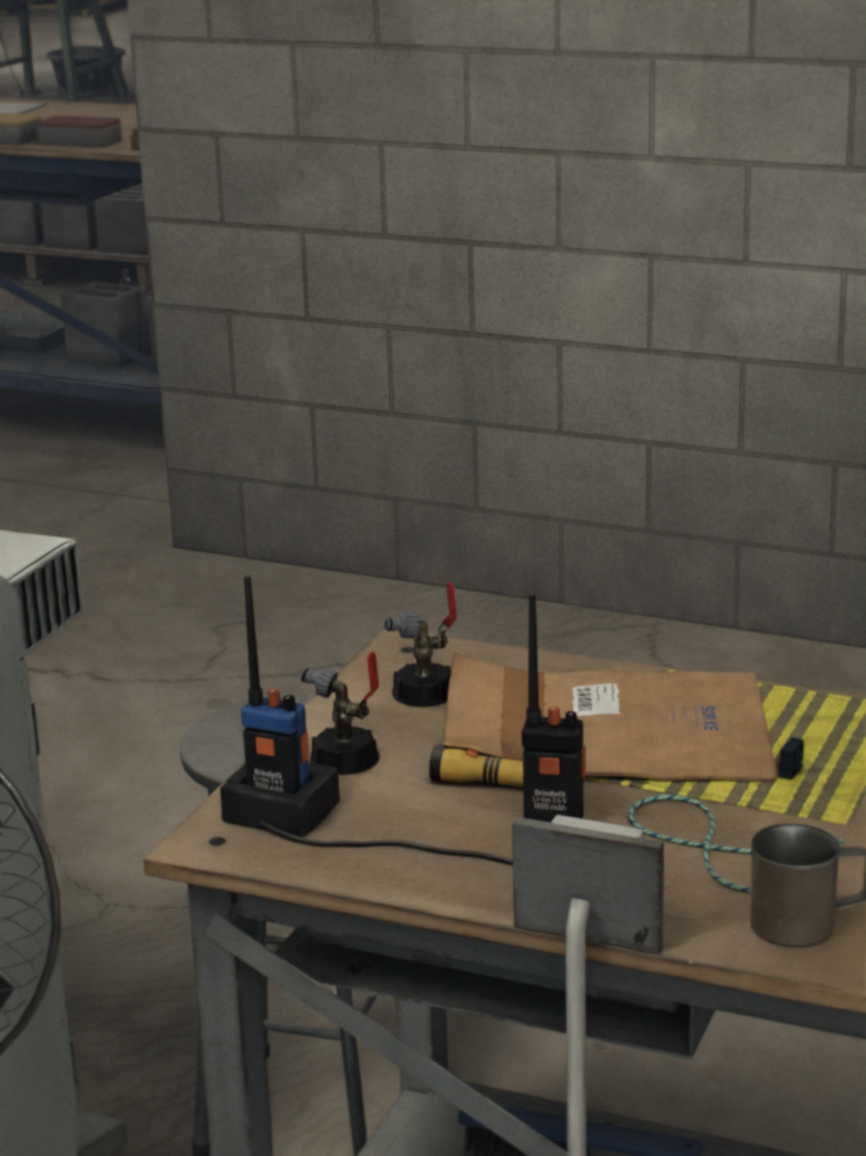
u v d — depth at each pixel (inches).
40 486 216.56
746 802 84.53
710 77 161.68
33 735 101.97
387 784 86.98
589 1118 105.17
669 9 161.08
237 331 187.67
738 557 175.41
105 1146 113.79
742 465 172.26
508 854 81.36
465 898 78.44
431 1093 107.46
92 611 185.68
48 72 474.18
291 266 182.98
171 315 189.95
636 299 170.82
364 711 87.73
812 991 72.53
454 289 177.28
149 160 185.02
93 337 222.28
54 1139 108.24
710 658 172.69
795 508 171.71
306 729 83.50
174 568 194.52
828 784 85.72
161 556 197.41
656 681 94.80
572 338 174.42
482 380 179.31
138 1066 122.65
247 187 181.94
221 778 105.02
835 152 159.80
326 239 180.59
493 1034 124.56
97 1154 113.06
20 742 100.65
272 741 82.60
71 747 161.13
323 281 182.20
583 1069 76.15
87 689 170.72
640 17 162.24
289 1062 122.57
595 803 84.94
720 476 173.42
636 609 181.19
